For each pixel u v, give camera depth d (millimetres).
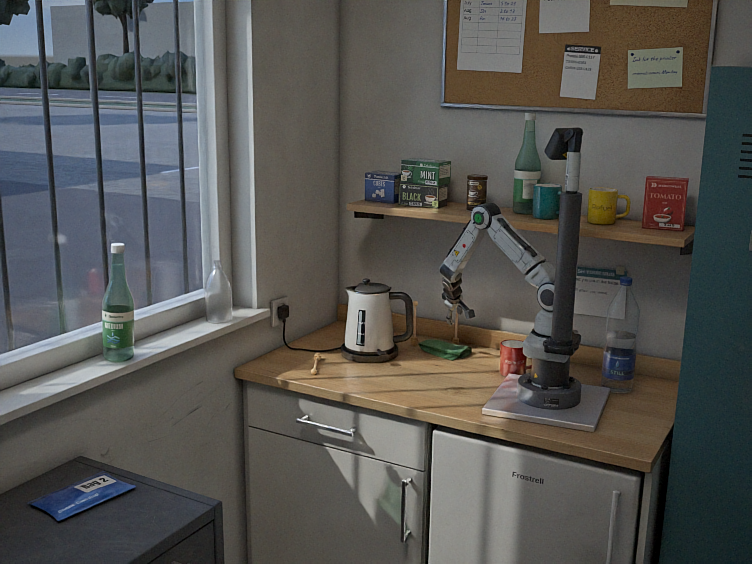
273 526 2688
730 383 2017
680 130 2414
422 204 2687
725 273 1971
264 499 2682
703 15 2312
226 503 2668
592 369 2636
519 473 2218
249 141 2554
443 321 2896
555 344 2186
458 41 2665
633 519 2094
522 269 2316
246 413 2671
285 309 2750
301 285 2874
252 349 2681
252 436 2652
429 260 2888
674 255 2493
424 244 2885
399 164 2868
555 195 2486
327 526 2580
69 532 1761
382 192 2757
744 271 1950
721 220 1952
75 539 1736
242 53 2501
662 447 2135
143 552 1697
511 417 2257
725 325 1995
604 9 2435
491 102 2656
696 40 2334
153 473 2356
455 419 2263
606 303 2615
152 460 2346
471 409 2320
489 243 2769
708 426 2063
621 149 2504
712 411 2051
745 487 2049
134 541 1733
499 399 2345
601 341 2655
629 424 2236
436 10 2692
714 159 1932
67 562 1656
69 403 2061
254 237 2619
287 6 2602
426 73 2753
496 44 2608
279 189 2693
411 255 2917
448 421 2275
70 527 1780
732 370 2008
